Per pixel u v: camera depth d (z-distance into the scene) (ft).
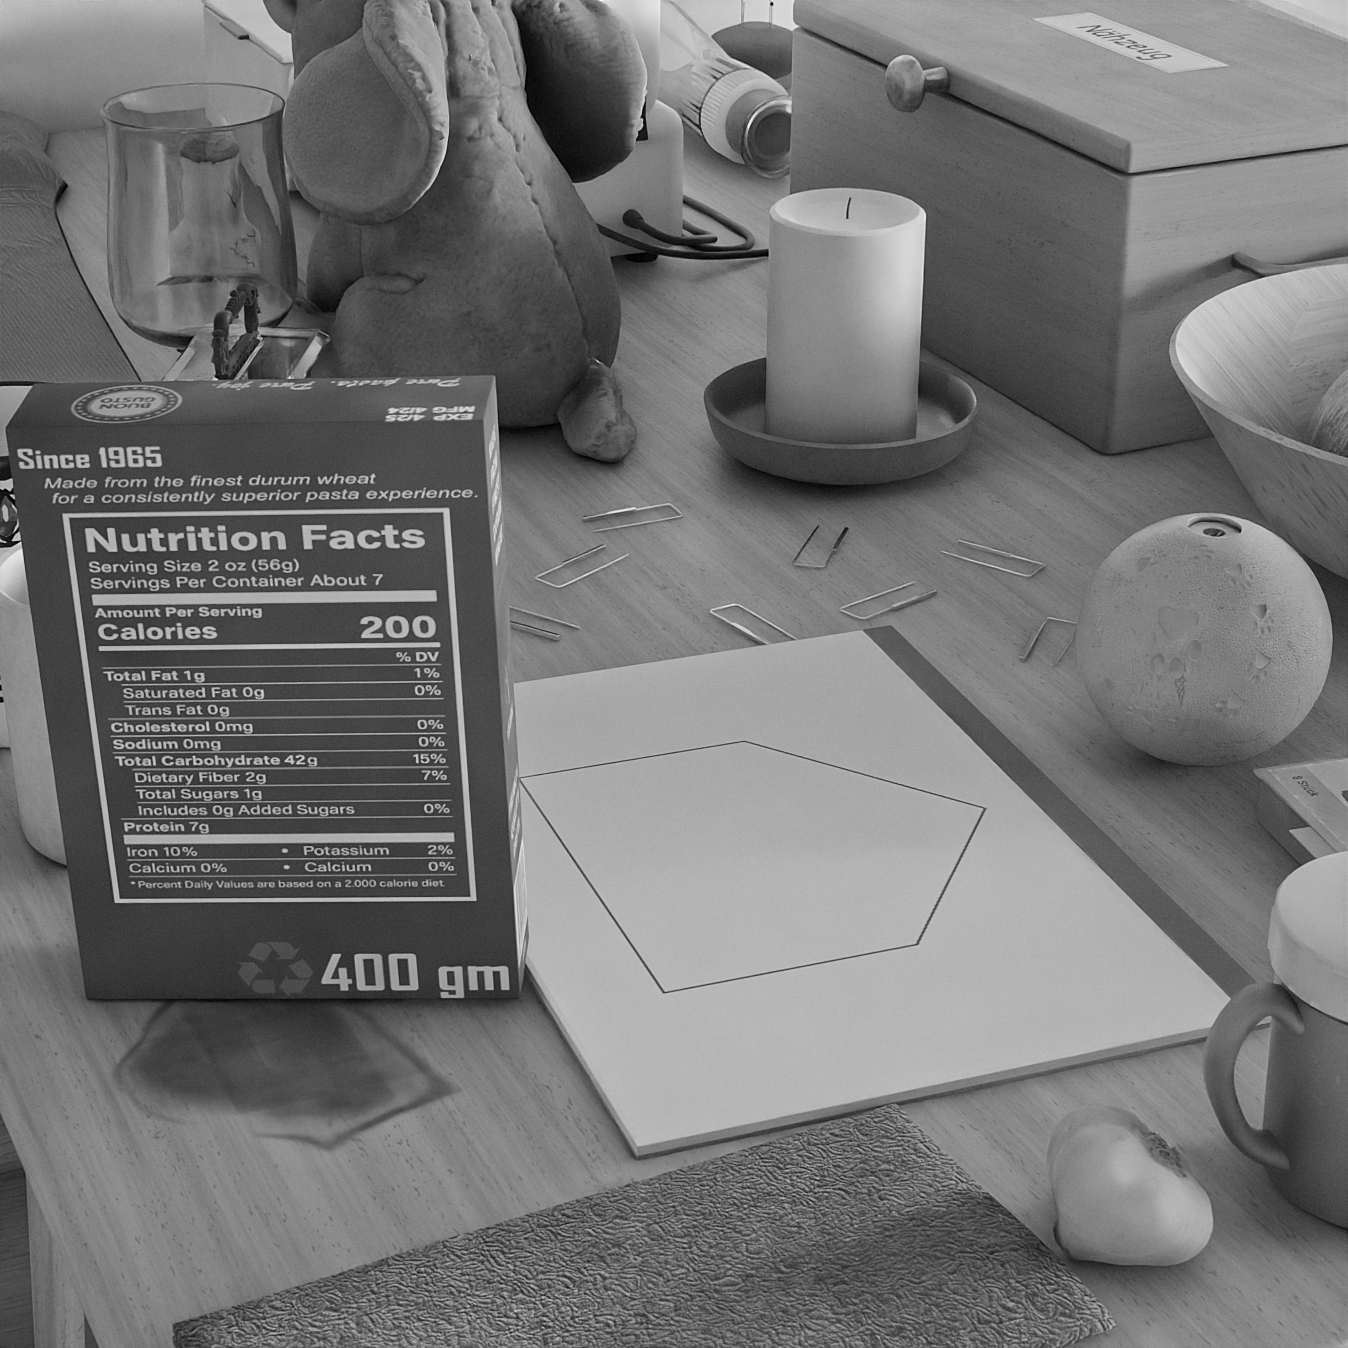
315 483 2.664
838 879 3.130
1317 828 3.141
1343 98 4.328
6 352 4.581
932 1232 2.550
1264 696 3.251
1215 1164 2.688
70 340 4.636
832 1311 2.465
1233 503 4.141
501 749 2.782
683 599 3.829
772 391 4.206
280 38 5.462
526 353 4.232
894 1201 2.593
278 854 2.843
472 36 4.201
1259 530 3.319
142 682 2.763
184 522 2.686
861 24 4.730
